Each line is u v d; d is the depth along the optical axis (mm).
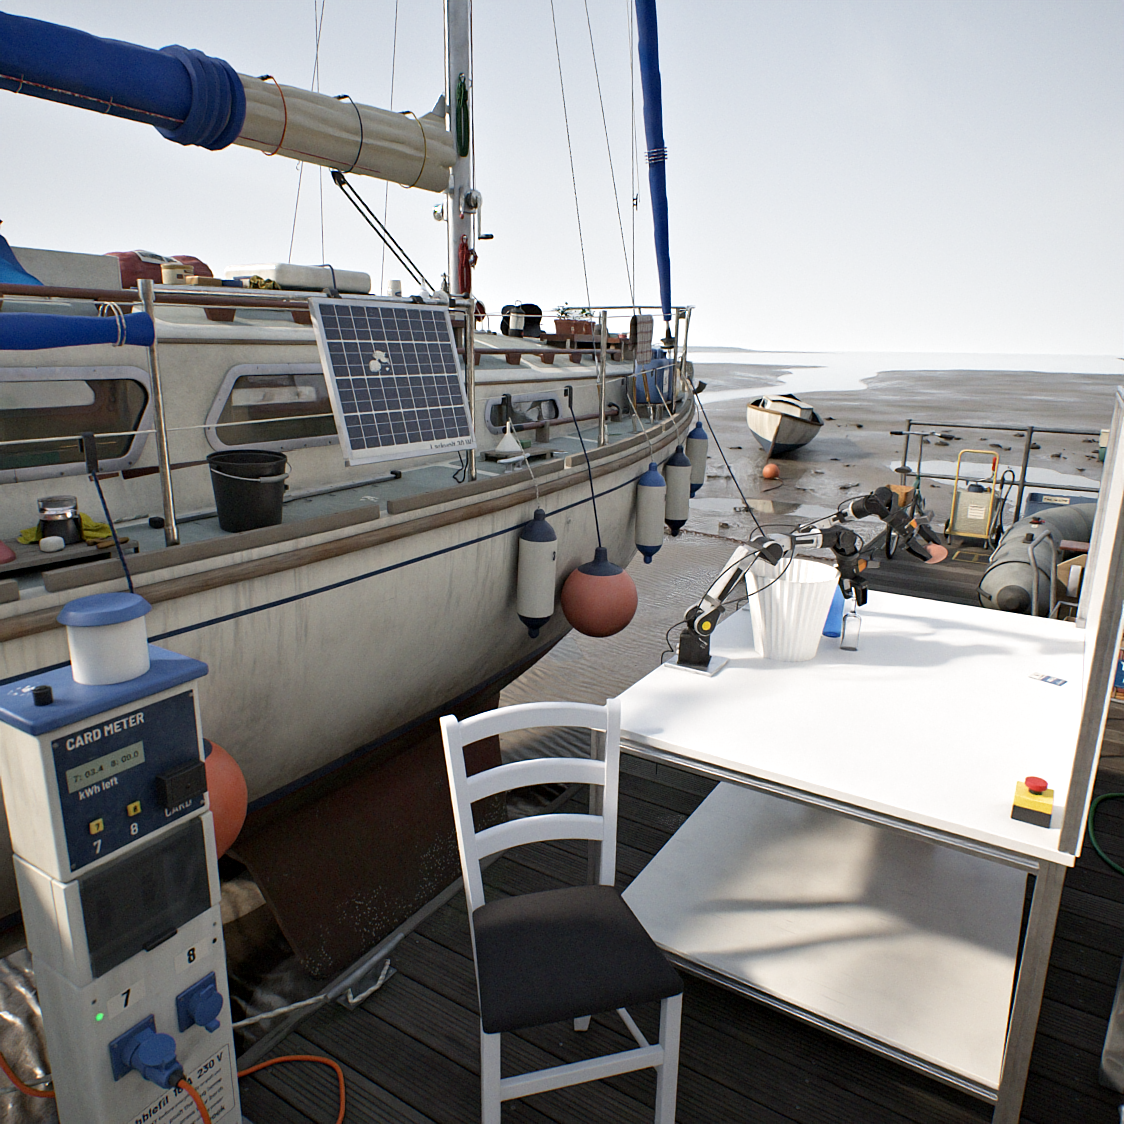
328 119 3751
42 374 2138
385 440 2407
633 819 3078
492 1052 1590
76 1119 1548
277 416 2760
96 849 1408
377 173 4138
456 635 3034
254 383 2687
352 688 2644
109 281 2775
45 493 2149
